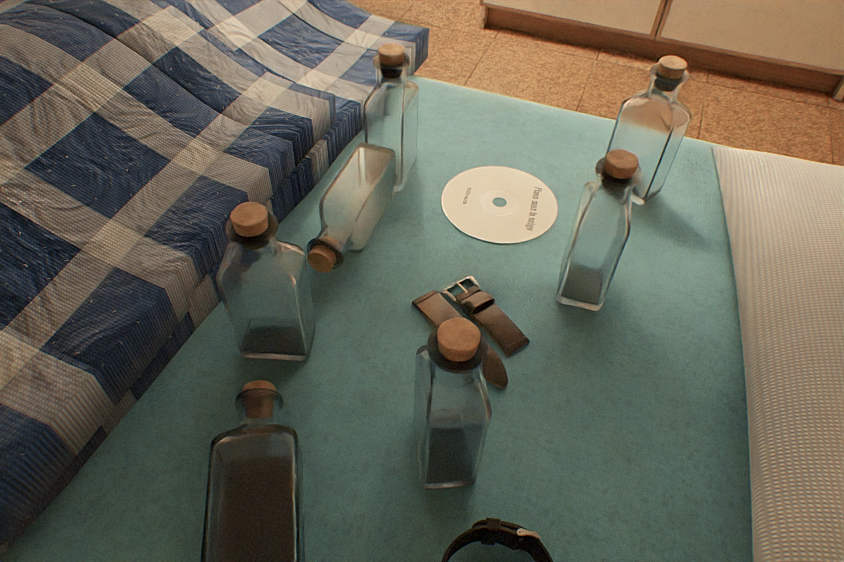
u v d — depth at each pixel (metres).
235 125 0.592
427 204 0.627
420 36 0.791
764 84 1.663
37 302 0.438
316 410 0.467
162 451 0.442
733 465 0.446
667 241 0.600
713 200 0.642
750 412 0.421
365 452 0.446
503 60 1.715
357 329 0.519
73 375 0.405
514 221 0.611
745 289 0.485
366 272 0.563
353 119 0.683
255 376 0.486
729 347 0.516
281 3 0.770
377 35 0.788
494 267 0.571
